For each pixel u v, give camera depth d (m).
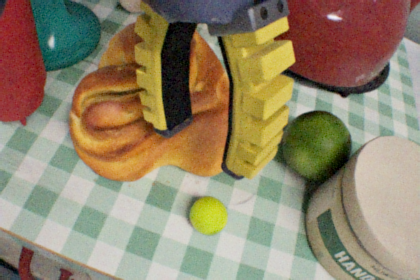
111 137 0.216
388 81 0.385
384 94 0.369
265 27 0.115
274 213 0.255
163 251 0.220
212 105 0.240
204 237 0.232
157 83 0.165
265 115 0.129
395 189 0.204
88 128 0.215
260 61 0.117
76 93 0.225
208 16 0.110
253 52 0.123
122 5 0.328
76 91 0.226
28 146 0.235
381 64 0.310
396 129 0.342
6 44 0.152
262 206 0.256
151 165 0.228
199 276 0.217
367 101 0.353
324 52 0.288
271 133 0.142
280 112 0.143
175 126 0.183
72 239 0.209
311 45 0.287
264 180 0.268
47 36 0.271
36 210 0.213
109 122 0.220
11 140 0.234
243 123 0.139
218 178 0.260
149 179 0.246
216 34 0.121
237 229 0.241
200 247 0.228
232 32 0.116
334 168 0.243
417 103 0.411
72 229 0.213
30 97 0.193
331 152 0.236
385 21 0.271
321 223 0.231
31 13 0.163
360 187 0.198
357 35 0.273
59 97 0.264
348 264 0.213
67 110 0.259
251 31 0.111
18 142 0.235
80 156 0.231
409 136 0.342
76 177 0.232
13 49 0.158
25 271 0.275
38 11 0.256
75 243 0.208
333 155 0.237
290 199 0.265
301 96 0.330
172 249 0.222
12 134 0.237
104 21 0.323
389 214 0.193
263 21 0.112
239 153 0.151
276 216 0.254
